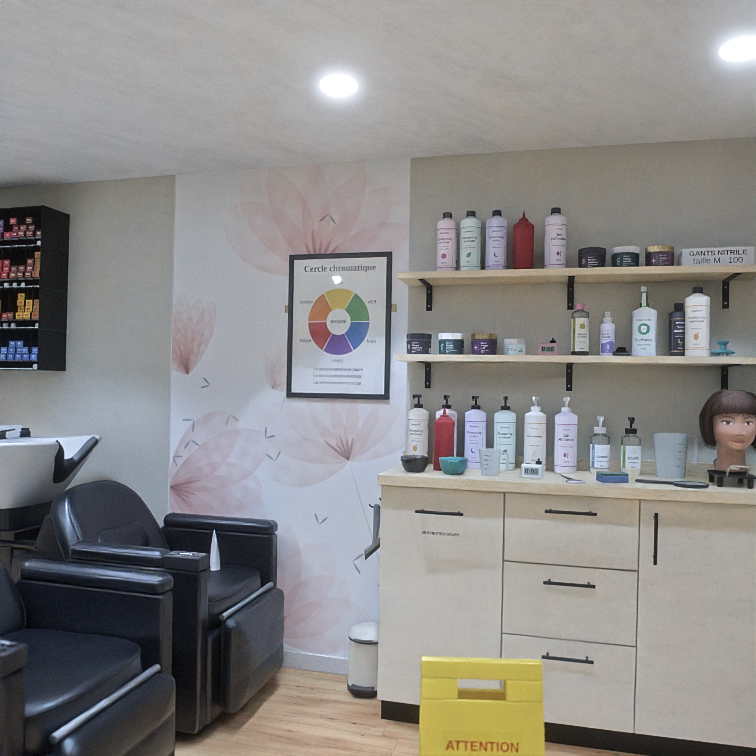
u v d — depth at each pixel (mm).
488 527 2325
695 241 2538
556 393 2660
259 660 2487
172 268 3096
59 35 1849
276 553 2852
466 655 2338
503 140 2598
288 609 2931
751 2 1624
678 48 1860
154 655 1982
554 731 2326
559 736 2321
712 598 2143
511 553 2304
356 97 2235
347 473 2871
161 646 1980
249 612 2437
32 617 2093
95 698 1670
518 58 1944
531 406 2684
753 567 2114
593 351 2627
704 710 2144
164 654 1988
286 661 2919
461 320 2758
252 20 1765
